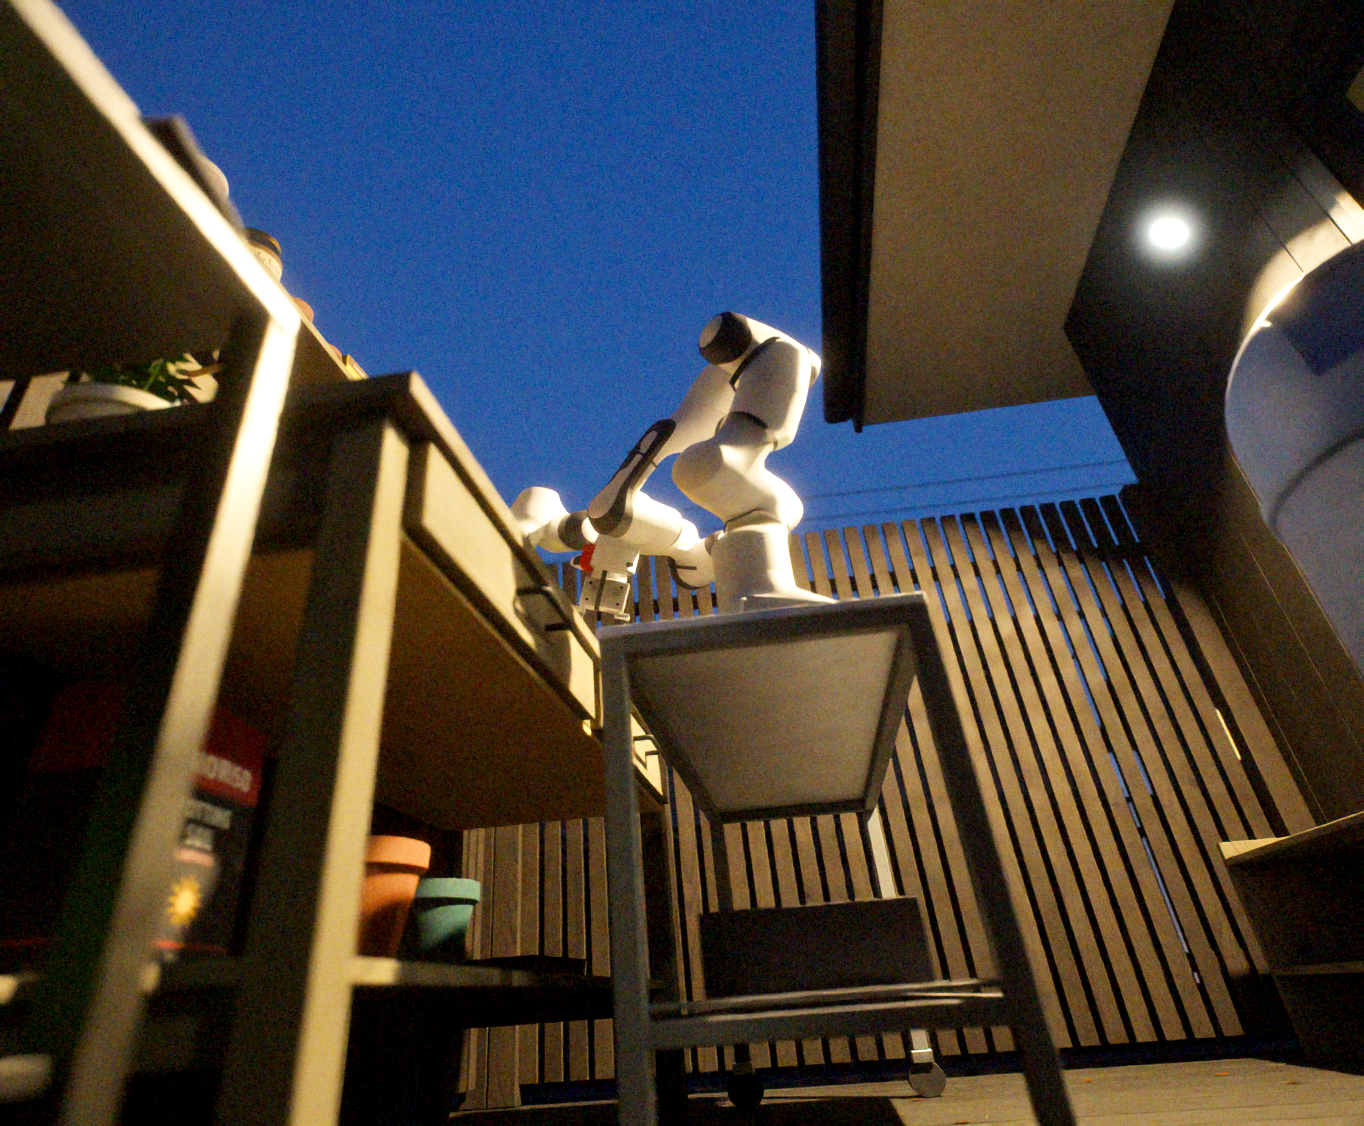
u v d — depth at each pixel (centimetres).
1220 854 202.5
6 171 54.2
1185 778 227.4
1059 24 218.4
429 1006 169.8
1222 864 215.1
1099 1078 177.9
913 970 93.0
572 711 129.1
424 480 81.5
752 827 236.8
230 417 60.4
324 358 154.9
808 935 96.3
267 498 77.7
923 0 210.8
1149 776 229.2
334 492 75.3
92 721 79.1
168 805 46.5
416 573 84.1
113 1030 40.6
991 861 83.5
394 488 78.1
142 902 43.6
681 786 246.0
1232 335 215.0
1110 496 277.3
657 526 154.2
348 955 57.8
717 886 193.9
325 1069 53.1
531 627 108.1
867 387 345.1
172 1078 116.2
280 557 79.5
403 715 122.5
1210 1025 197.5
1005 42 221.7
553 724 131.0
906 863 225.9
